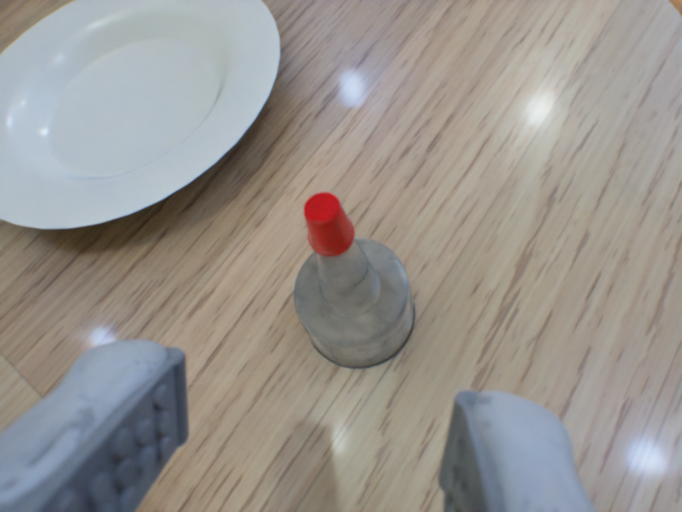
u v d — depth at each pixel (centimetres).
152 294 13.9
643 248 12.2
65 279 14.6
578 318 11.6
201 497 11.0
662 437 10.2
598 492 9.9
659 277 11.8
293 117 16.3
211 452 11.5
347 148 15.3
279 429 11.5
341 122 15.8
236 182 15.3
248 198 15.0
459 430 5.6
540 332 11.6
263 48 15.9
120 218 15.4
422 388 11.4
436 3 17.9
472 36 16.8
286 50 18.0
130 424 5.1
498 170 14.0
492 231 13.1
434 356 11.7
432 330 12.1
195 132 14.7
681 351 10.9
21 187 14.7
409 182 14.3
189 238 14.6
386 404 11.4
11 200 14.4
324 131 15.8
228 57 16.4
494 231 13.1
